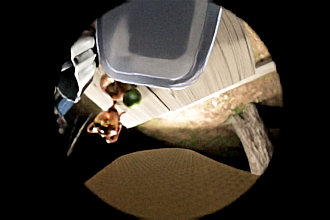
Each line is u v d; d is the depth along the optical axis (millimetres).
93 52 123
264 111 1065
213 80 178
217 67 155
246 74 147
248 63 128
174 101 240
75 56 78
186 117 1481
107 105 297
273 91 758
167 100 241
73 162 11539
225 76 165
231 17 73
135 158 82
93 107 1706
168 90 216
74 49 67
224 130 1652
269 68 523
